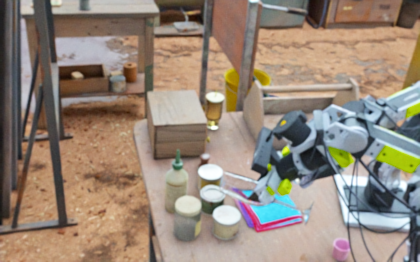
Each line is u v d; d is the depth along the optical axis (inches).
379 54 188.85
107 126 130.45
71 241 95.73
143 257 93.58
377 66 179.15
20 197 92.23
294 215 61.54
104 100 142.85
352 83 76.89
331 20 203.26
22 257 91.30
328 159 37.94
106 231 98.92
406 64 182.84
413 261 45.66
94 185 110.56
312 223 61.55
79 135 125.60
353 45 194.47
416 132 59.90
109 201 106.51
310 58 180.33
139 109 139.34
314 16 212.60
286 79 164.11
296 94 155.67
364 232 60.94
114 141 124.89
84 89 128.52
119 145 123.69
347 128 38.73
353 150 39.53
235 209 58.76
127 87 133.88
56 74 107.98
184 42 182.34
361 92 160.52
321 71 171.64
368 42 198.50
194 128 68.56
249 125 78.27
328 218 62.57
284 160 42.94
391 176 60.74
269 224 60.21
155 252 83.02
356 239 59.79
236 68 96.01
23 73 152.71
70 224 98.31
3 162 90.54
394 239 60.33
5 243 93.50
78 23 116.38
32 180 109.55
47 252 92.64
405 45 199.02
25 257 91.37
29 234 95.95
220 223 56.79
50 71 80.50
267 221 60.28
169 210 60.77
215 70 165.49
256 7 82.42
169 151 69.74
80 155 118.95
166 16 202.96
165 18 200.75
